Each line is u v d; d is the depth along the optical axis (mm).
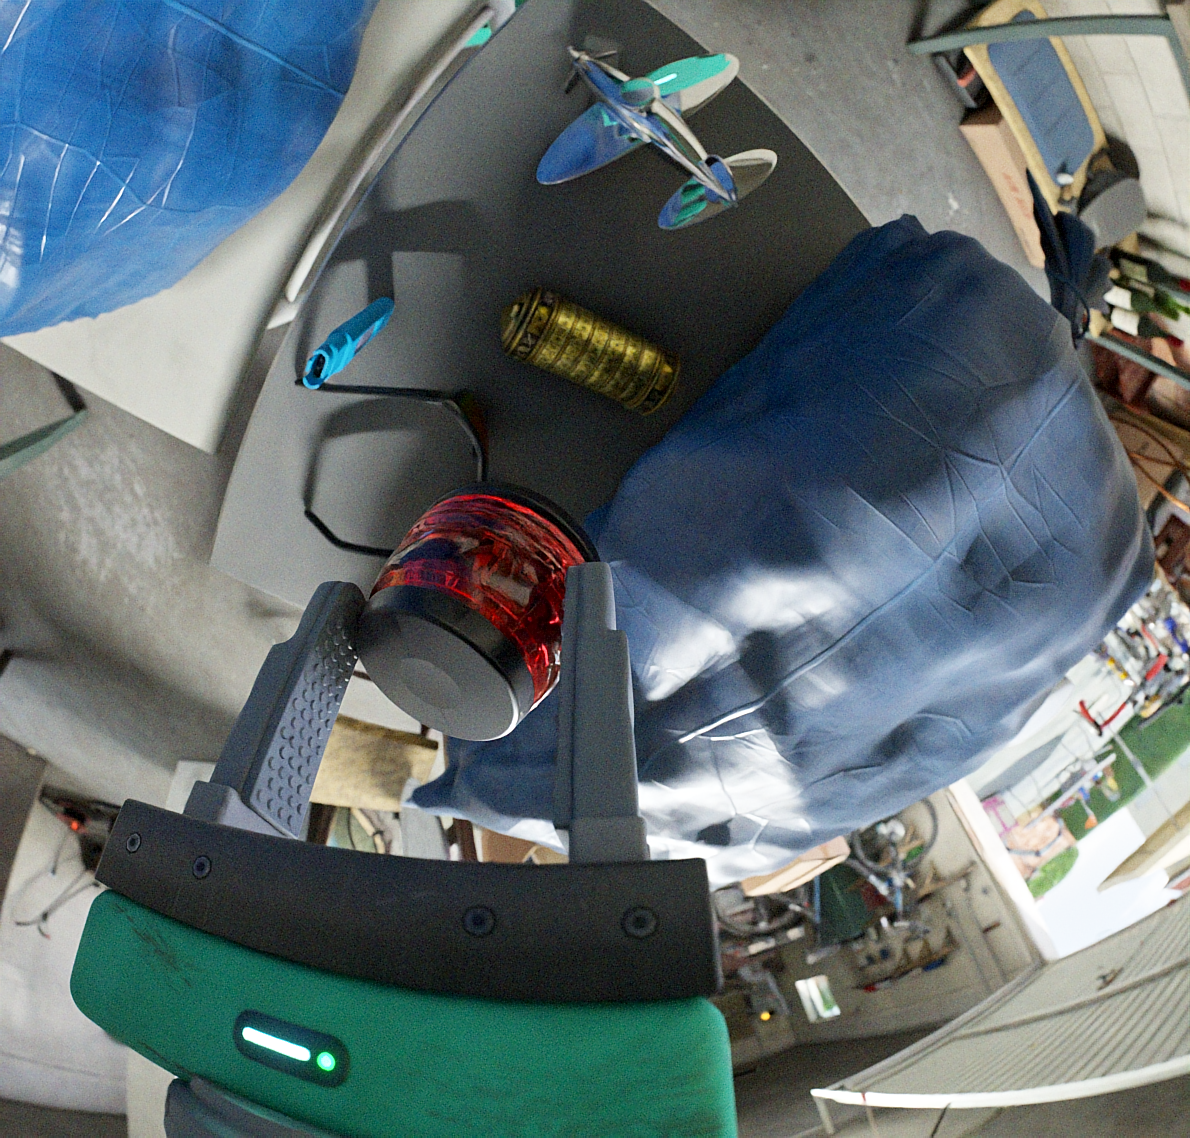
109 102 69
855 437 209
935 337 196
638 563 288
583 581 125
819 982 5152
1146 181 621
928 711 365
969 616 259
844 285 259
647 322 358
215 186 159
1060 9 373
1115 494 231
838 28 635
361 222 268
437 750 1100
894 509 208
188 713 1482
